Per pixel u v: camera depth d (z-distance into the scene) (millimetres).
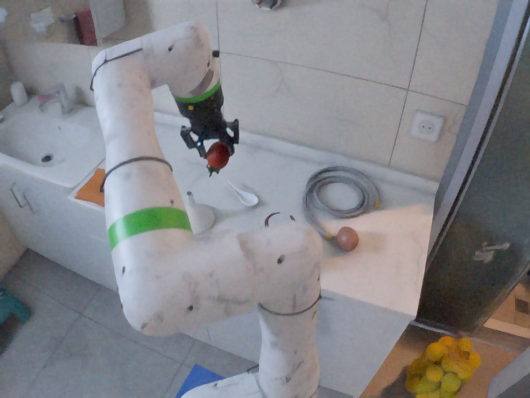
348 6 1000
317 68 1169
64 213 1505
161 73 696
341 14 1024
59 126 1633
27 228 1824
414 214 1218
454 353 1368
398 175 1291
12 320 1834
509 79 953
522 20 827
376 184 1314
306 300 583
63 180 1332
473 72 976
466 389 1596
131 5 1249
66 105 1615
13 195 1534
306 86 1226
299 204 1249
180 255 519
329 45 1102
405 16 955
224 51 1251
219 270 511
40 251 1966
